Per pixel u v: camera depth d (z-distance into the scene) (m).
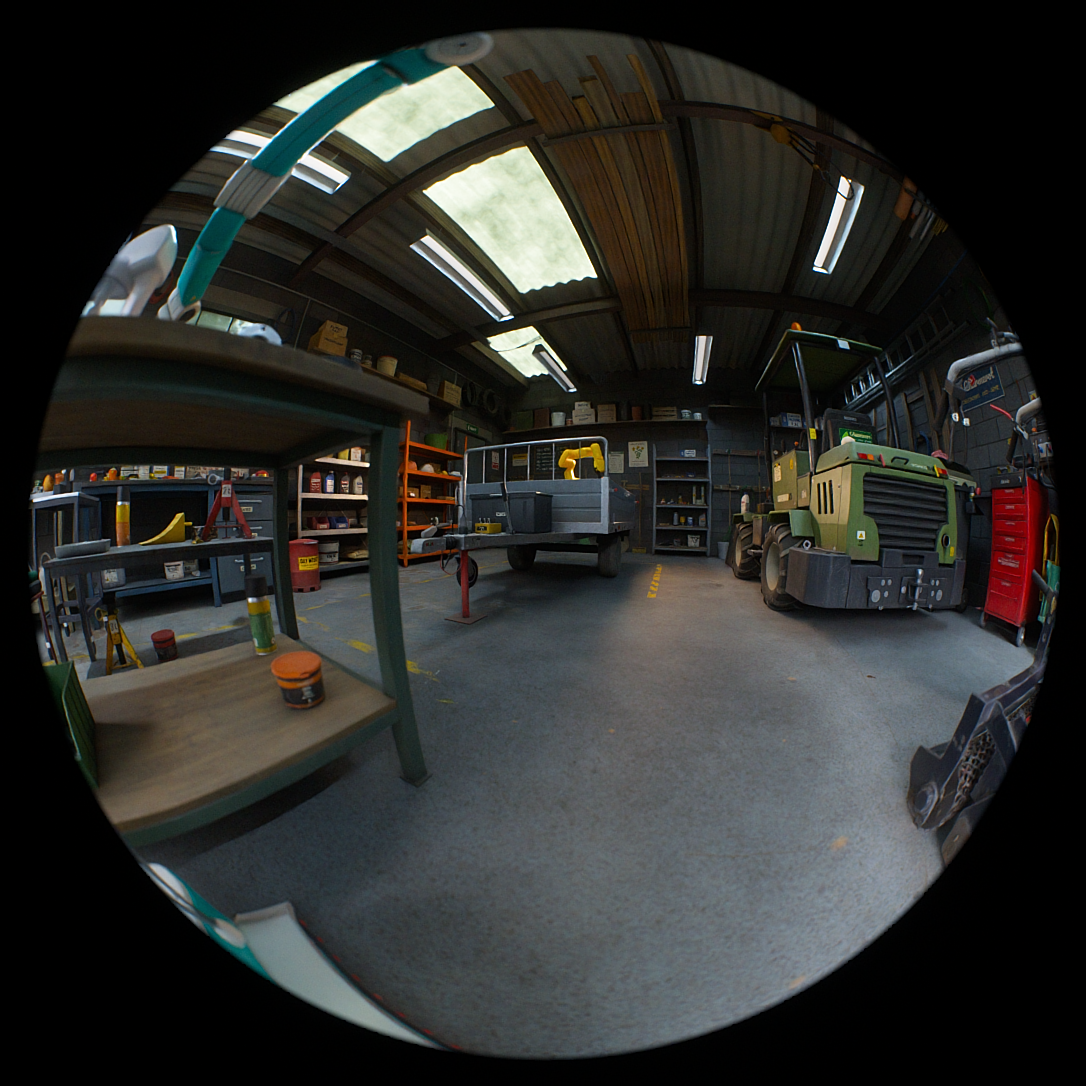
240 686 0.406
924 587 0.814
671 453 5.115
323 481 2.535
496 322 3.545
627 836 0.408
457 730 0.754
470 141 0.843
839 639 1.131
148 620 0.818
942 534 0.756
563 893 0.290
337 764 0.528
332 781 0.469
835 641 1.120
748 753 0.581
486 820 0.455
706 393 4.754
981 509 0.586
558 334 4.129
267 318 1.745
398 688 0.514
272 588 1.878
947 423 1.056
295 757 0.297
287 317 1.942
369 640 1.321
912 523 0.889
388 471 0.490
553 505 2.369
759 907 0.166
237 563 1.550
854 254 1.046
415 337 3.702
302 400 0.323
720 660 1.149
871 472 0.982
